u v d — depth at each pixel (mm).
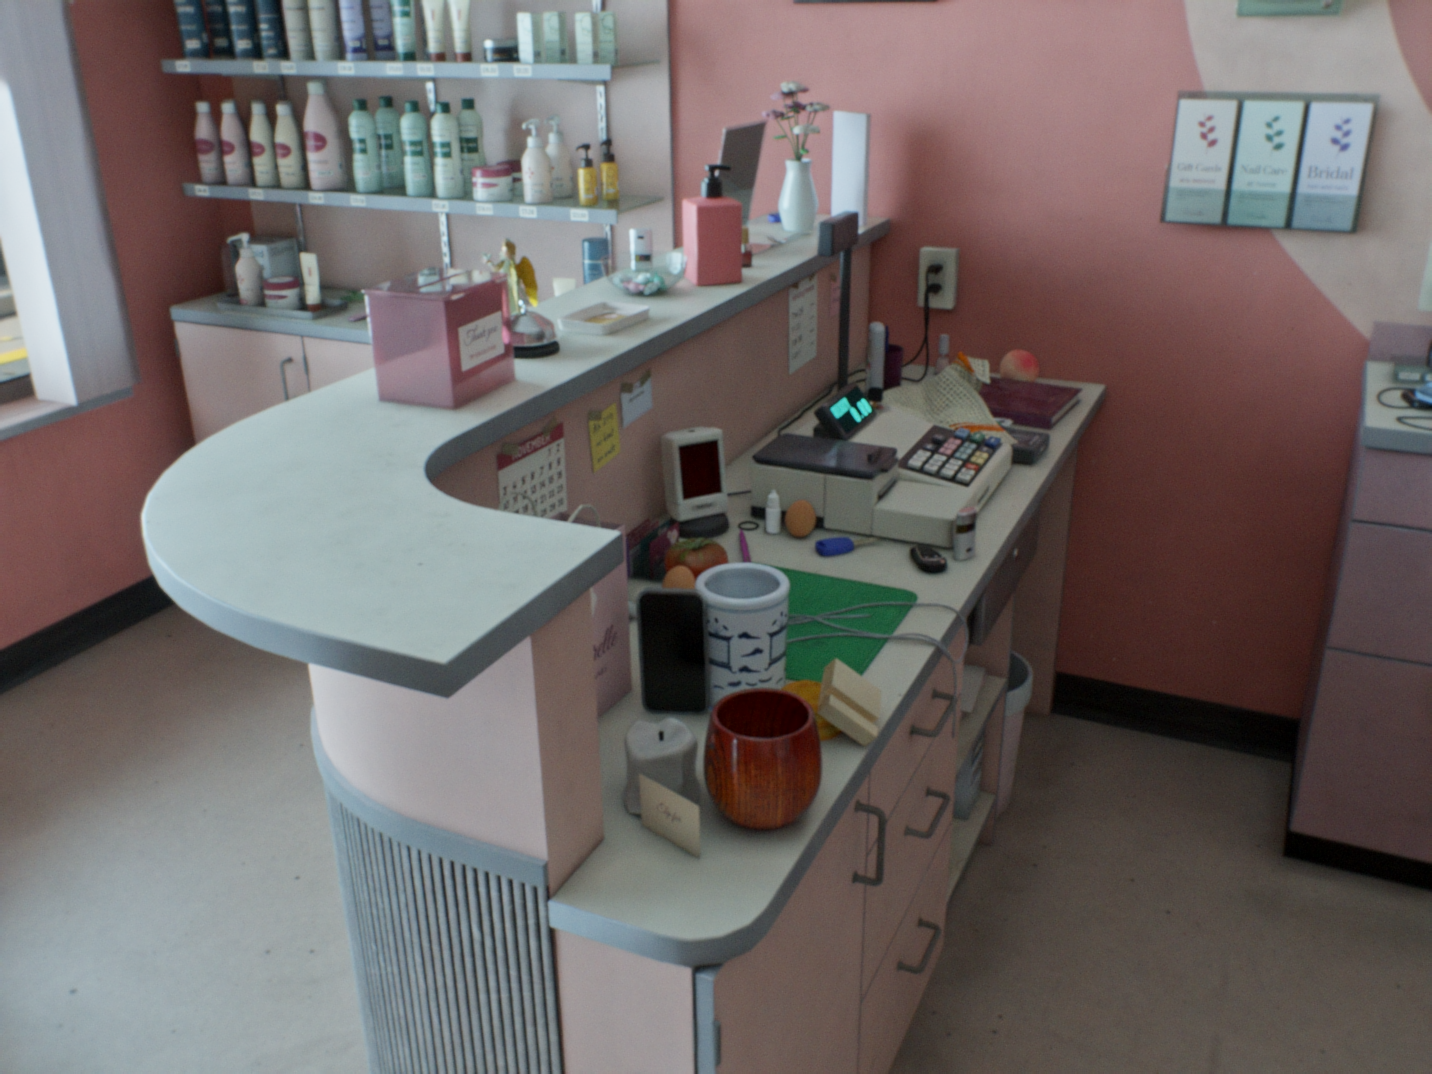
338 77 3061
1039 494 2046
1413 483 1997
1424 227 2228
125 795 2620
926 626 1604
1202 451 2528
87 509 3160
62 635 3147
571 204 2915
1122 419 2572
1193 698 2719
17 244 2819
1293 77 2231
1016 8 2382
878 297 2699
